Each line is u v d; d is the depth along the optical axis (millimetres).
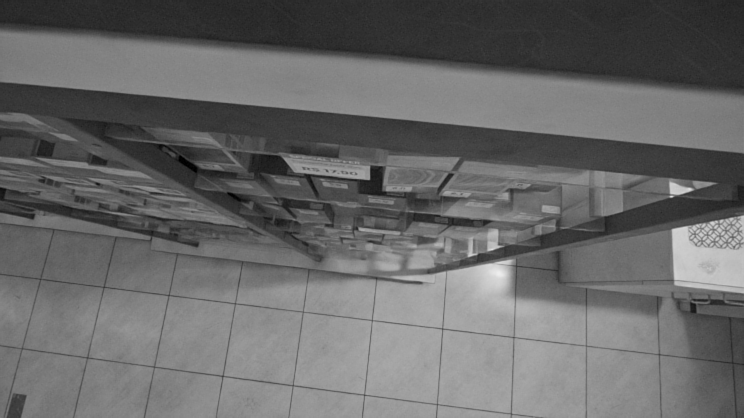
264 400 2133
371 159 530
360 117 138
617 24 79
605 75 98
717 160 138
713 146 123
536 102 110
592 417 2071
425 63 100
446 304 2211
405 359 2157
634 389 2094
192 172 566
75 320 2248
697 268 1383
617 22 78
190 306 2247
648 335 2148
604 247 1815
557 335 2161
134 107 152
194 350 2196
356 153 513
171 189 734
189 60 109
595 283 1858
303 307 2229
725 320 2153
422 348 2166
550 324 2174
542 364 2132
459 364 2144
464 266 1352
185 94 131
